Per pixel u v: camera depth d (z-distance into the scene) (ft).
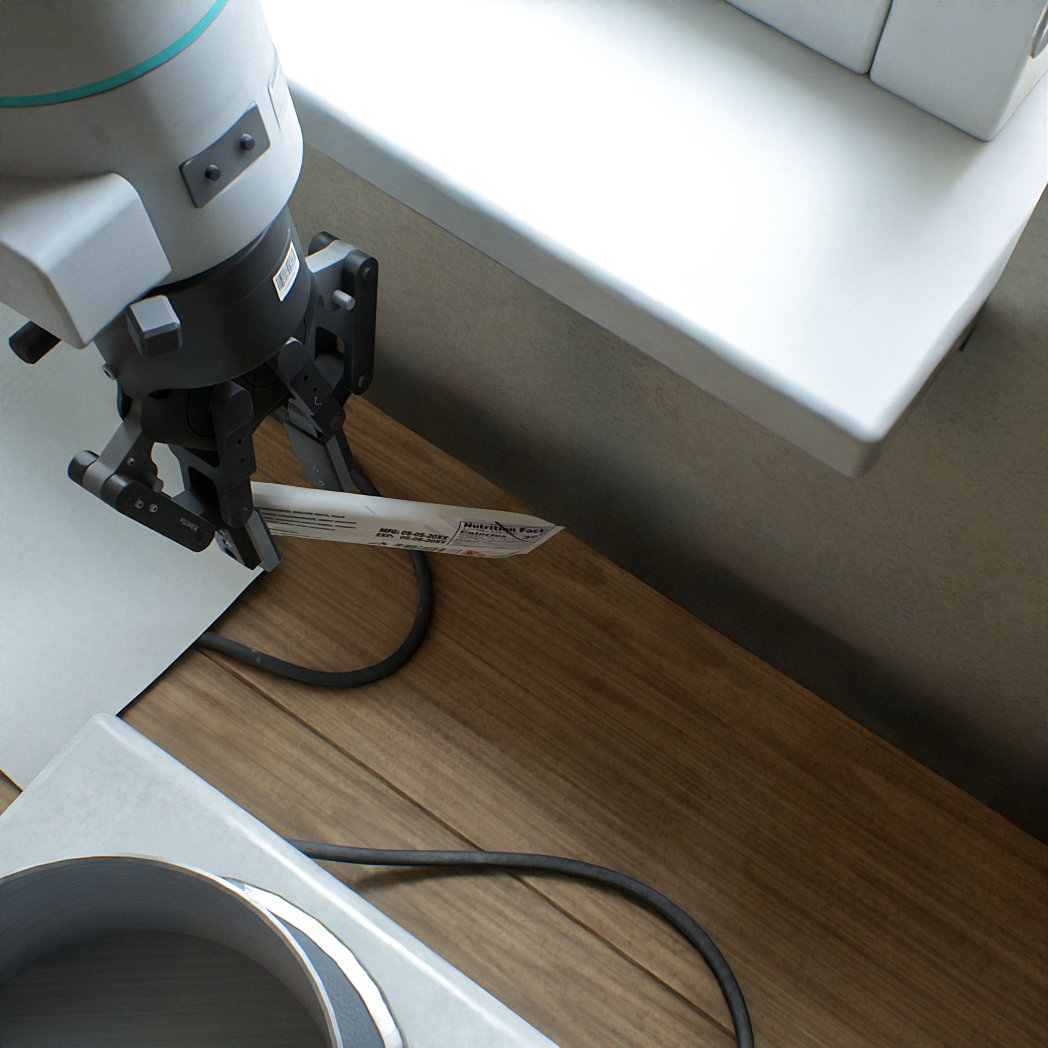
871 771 2.375
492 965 2.233
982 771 2.665
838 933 2.270
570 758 2.367
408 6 1.984
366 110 1.913
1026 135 1.928
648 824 2.328
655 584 2.885
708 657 2.445
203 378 1.756
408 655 2.410
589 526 2.872
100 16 1.355
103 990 1.947
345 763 2.352
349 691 2.401
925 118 1.935
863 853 2.321
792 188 1.884
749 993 2.230
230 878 2.049
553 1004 2.214
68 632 2.405
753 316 1.805
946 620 2.381
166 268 1.539
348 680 2.387
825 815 2.343
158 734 2.362
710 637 2.459
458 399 2.812
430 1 1.989
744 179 1.888
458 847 2.303
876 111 1.937
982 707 2.508
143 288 1.527
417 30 1.968
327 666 2.417
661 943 2.255
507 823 2.321
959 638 2.397
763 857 2.313
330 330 2.047
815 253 1.845
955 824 2.345
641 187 1.878
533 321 2.459
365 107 1.914
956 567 2.261
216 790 2.133
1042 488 2.015
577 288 1.861
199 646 2.425
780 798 2.352
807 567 2.511
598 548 2.918
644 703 2.409
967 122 1.904
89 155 1.452
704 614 2.855
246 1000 1.946
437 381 2.810
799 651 2.740
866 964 2.253
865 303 1.817
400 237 2.515
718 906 2.280
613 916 2.268
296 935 1.998
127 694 2.370
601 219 1.856
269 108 1.562
